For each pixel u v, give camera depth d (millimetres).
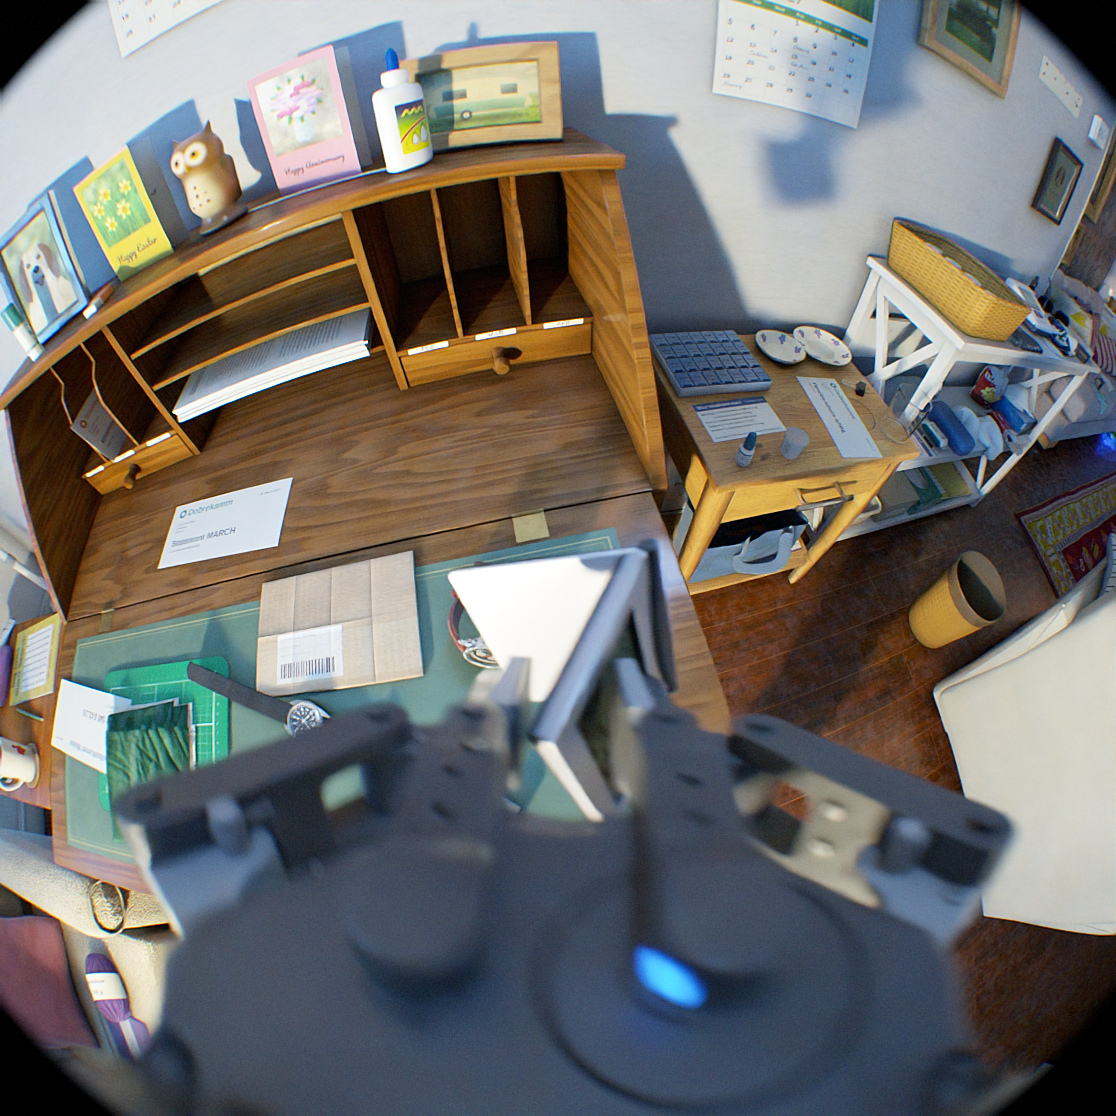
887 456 665
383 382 575
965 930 598
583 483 472
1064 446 1517
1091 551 1154
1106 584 471
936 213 561
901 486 1152
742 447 632
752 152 501
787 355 792
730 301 781
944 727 890
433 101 324
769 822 73
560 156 326
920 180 498
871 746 949
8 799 615
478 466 489
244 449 532
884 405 733
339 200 313
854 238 646
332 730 72
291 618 402
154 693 359
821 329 826
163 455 511
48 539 385
